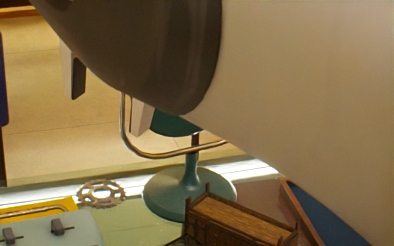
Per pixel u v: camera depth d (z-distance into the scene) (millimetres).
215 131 206
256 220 1194
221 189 1323
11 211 1252
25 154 3013
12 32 3833
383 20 161
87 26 204
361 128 166
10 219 1236
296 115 180
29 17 3977
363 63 164
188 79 191
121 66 199
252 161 1448
